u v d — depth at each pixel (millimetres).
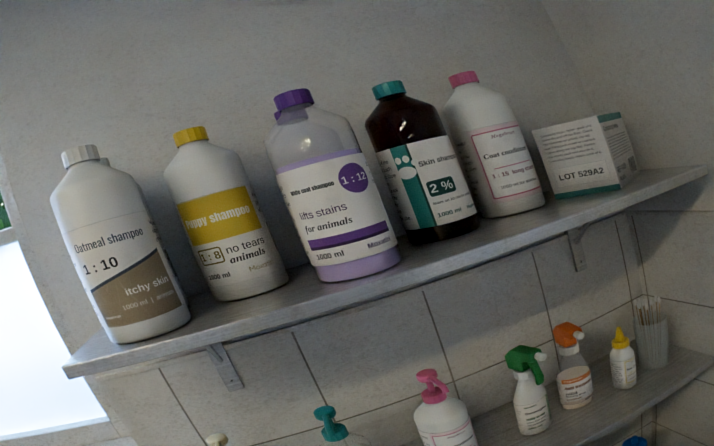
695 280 666
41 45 584
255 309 458
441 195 553
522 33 744
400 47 698
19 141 587
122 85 616
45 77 590
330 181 464
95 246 415
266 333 665
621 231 793
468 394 738
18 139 586
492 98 586
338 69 679
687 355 667
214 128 647
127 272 424
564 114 764
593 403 650
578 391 647
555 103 759
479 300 733
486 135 592
